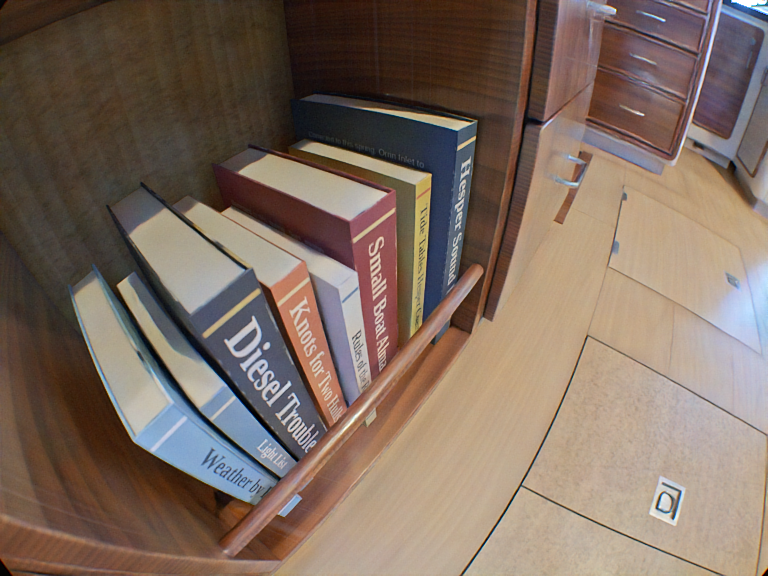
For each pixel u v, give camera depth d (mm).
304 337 218
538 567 297
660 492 335
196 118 273
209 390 154
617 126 988
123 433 188
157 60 208
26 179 155
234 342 158
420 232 291
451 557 321
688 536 267
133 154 236
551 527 333
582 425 430
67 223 204
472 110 249
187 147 281
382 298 258
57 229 197
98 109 187
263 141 355
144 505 129
